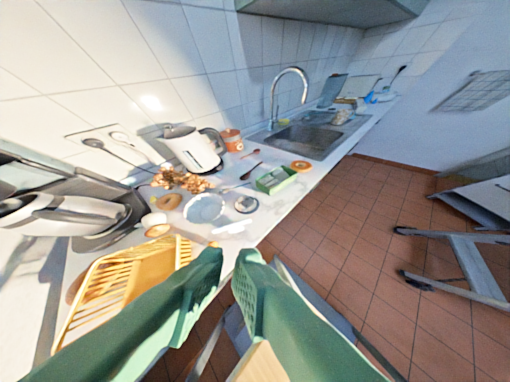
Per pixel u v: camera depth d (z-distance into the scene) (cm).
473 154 103.0
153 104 37.4
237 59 44.9
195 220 29.8
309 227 103.8
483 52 71.7
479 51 72.2
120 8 24.6
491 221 84.0
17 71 22.0
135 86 32.6
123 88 31.5
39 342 20.2
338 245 91.5
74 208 24.3
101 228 28.5
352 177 141.2
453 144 105.7
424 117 104.3
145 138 41.7
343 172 148.9
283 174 39.3
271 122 69.1
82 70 26.1
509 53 67.9
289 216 113.3
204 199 35.0
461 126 96.1
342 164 160.2
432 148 115.6
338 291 73.5
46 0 20.1
